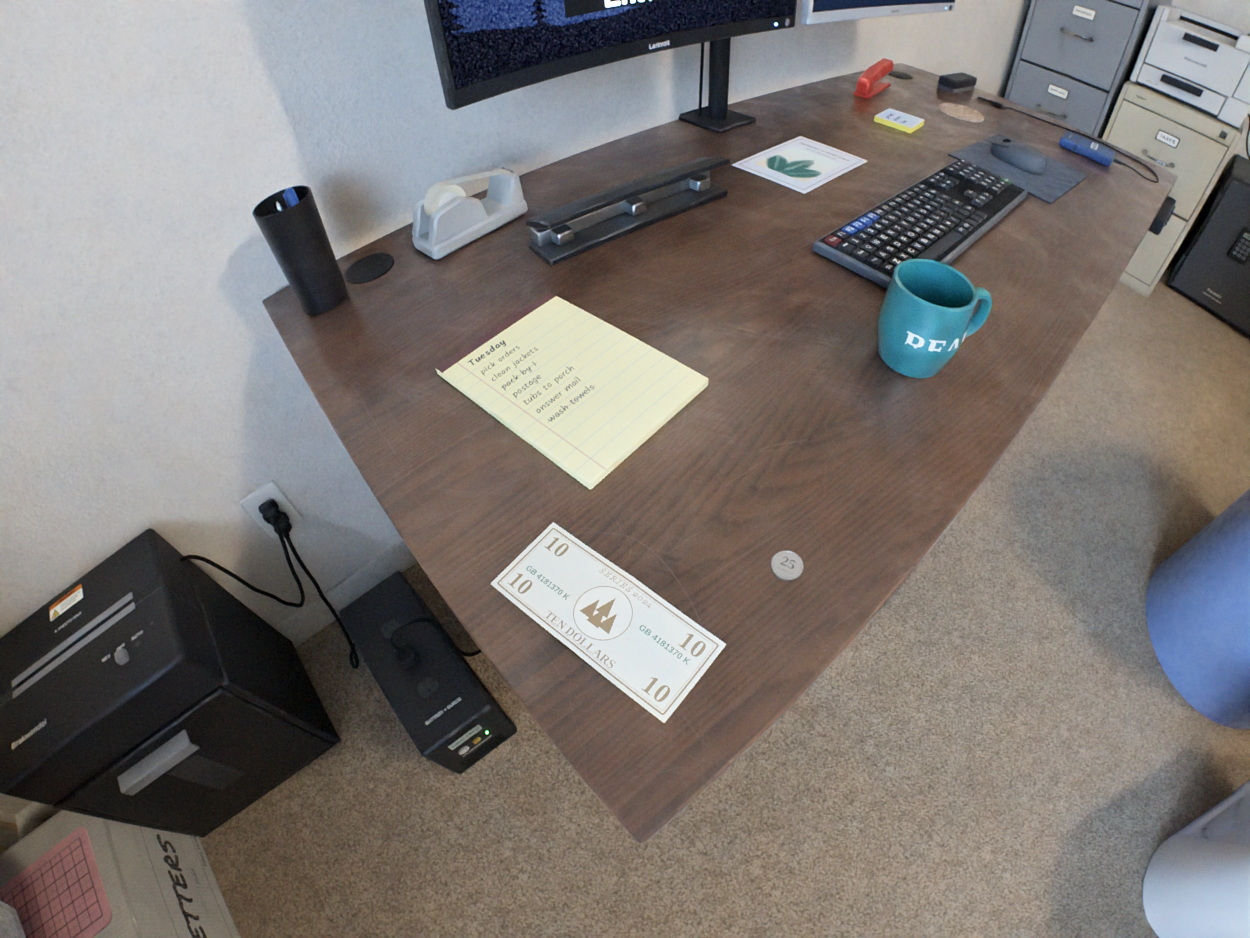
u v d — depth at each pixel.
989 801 0.856
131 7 0.384
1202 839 0.668
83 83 0.396
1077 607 1.066
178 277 0.592
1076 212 0.737
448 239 0.669
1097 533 1.172
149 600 0.643
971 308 0.443
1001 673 1.002
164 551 0.720
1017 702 0.962
